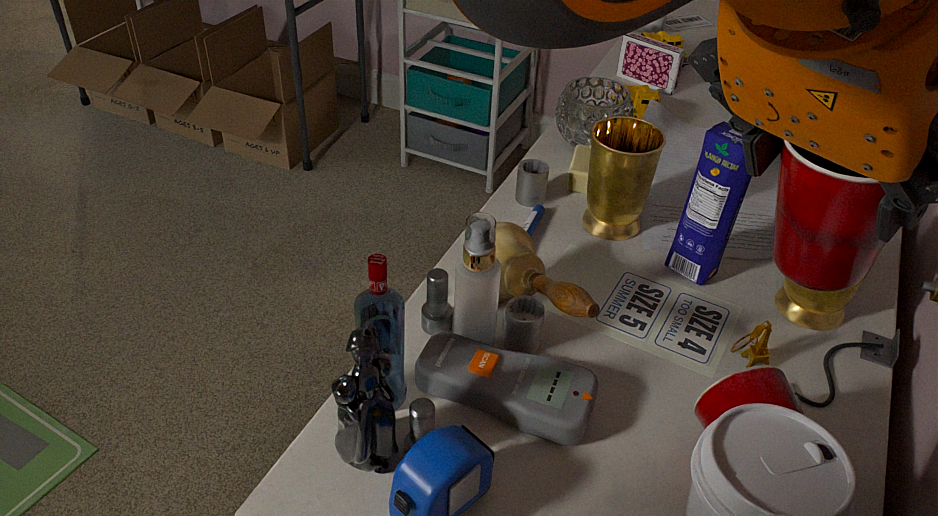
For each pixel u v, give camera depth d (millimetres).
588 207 847
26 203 2243
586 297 620
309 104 2403
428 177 2400
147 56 2461
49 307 1911
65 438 1601
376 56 2655
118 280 1994
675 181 936
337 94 2806
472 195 2330
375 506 583
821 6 262
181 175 2375
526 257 700
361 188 2345
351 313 1920
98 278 1998
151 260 2059
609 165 784
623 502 591
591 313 614
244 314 1908
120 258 2062
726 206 732
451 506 546
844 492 428
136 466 1560
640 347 718
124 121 2619
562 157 974
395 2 2495
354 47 2677
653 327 738
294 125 2358
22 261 2043
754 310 762
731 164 705
